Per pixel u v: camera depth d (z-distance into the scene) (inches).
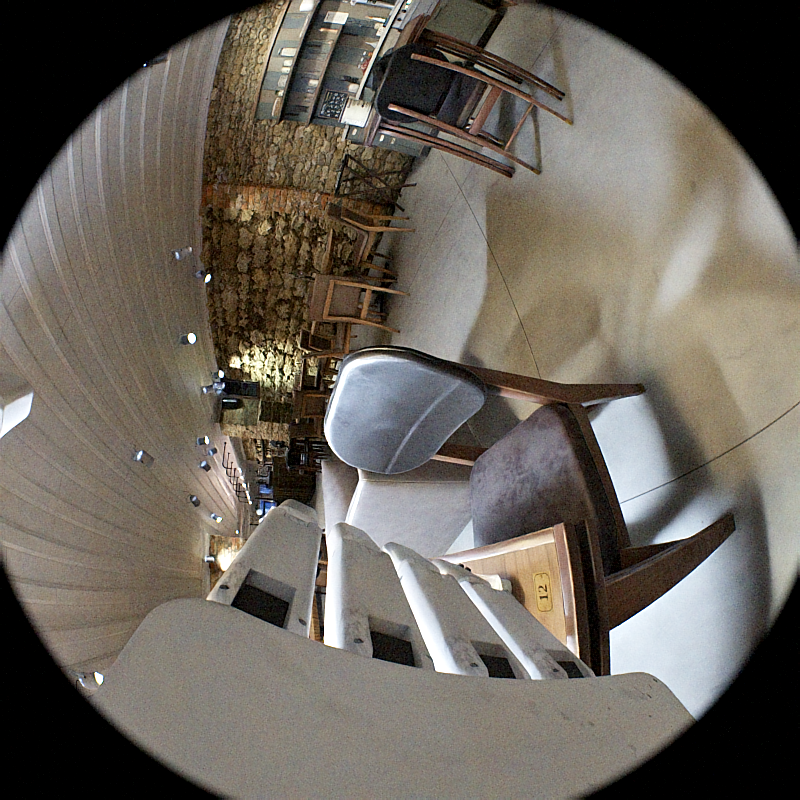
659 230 28.09
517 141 54.85
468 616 2.41
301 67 75.95
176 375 165.21
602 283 38.31
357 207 144.10
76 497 63.96
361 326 188.92
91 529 70.28
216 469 304.63
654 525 28.30
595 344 39.85
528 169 52.39
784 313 13.84
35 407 44.37
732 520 18.35
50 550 44.07
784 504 13.24
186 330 171.94
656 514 28.36
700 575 20.81
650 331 31.24
